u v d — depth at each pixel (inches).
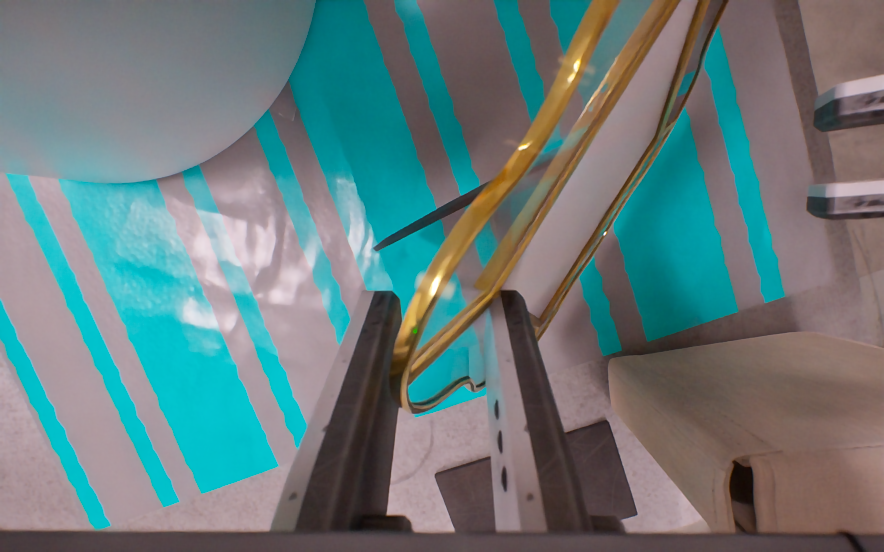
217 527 10.83
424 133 9.24
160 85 6.29
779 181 9.21
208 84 7.05
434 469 10.44
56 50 4.76
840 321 9.65
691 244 9.46
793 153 9.12
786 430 5.64
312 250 9.68
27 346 10.21
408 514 10.64
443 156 9.31
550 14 8.81
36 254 9.86
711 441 5.67
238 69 7.38
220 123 8.19
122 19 5.04
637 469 10.30
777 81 8.92
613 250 9.52
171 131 7.43
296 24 8.24
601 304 9.71
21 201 9.65
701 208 9.34
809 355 7.94
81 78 5.28
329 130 9.22
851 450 5.04
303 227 9.61
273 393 10.21
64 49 4.81
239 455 10.47
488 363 3.58
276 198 9.53
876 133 42.12
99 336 10.11
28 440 10.62
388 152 9.32
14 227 9.75
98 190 9.60
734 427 5.86
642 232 9.45
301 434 10.34
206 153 8.92
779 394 6.59
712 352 8.94
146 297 9.94
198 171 9.48
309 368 10.09
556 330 9.81
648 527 10.52
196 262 9.79
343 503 1.97
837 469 4.99
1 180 9.59
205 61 6.61
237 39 6.89
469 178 9.37
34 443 10.62
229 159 9.42
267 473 10.58
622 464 10.30
